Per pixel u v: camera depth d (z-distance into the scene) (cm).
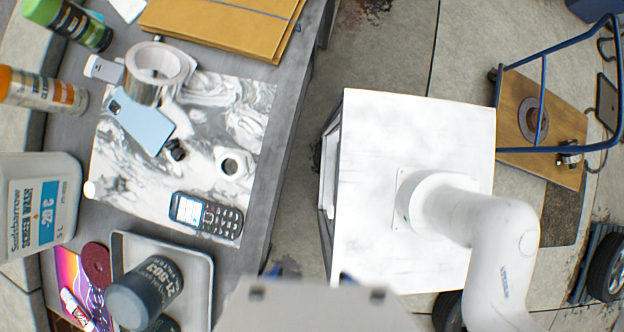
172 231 42.8
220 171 36.6
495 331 20.1
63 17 26.6
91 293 41.5
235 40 39.8
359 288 9.4
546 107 119.5
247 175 40.4
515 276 21.3
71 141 41.1
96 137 41.4
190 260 42.7
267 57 40.2
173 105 42.3
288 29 41.2
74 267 41.2
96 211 41.8
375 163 48.8
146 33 41.7
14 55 33.6
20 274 34.6
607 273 116.0
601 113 141.3
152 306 31.1
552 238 139.7
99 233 41.9
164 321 40.4
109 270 41.2
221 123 42.9
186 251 39.1
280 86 43.4
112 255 38.5
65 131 41.0
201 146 42.8
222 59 42.8
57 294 41.1
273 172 43.6
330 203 115.5
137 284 31.3
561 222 140.0
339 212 48.6
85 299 41.4
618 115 44.6
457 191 35.2
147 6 38.7
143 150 42.1
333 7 87.1
